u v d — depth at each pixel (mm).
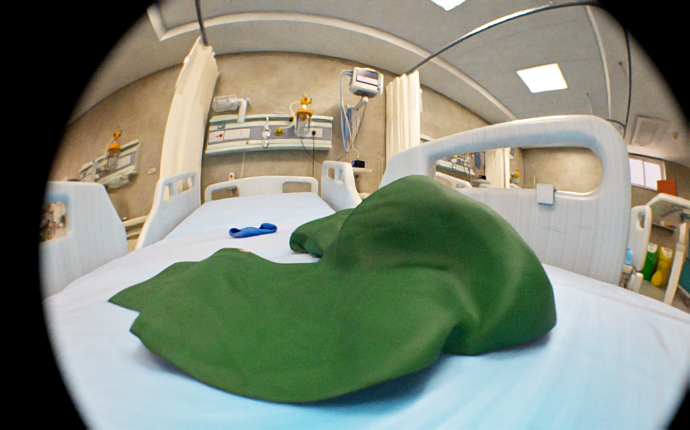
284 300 102
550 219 210
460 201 100
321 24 760
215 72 715
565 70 710
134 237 570
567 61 563
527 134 207
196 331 55
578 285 112
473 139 300
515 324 58
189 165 830
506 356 58
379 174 1873
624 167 84
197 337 53
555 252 209
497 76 1410
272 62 1021
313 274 145
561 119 147
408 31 975
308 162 1516
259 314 84
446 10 605
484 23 637
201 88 629
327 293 107
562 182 2773
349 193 874
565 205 184
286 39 855
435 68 1441
